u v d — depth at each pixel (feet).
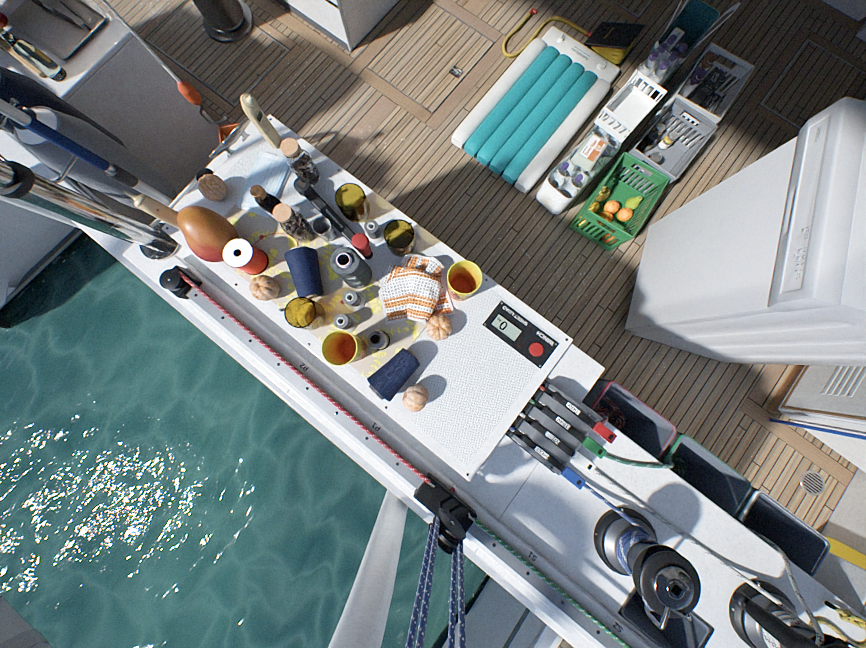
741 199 3.586
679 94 5.514
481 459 2.413
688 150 5.612
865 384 4.143
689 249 4.174
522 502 2.502
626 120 4.693
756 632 2.261
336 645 1.640
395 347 2.522
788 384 5.089
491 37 6.116
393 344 2.525
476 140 5.497
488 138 5.572
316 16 5.866
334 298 2.581
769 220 3.160
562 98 5.656
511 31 6.060
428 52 6.079
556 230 5.561
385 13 6.171
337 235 2.667
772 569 2.422
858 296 2.465
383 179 5.719
